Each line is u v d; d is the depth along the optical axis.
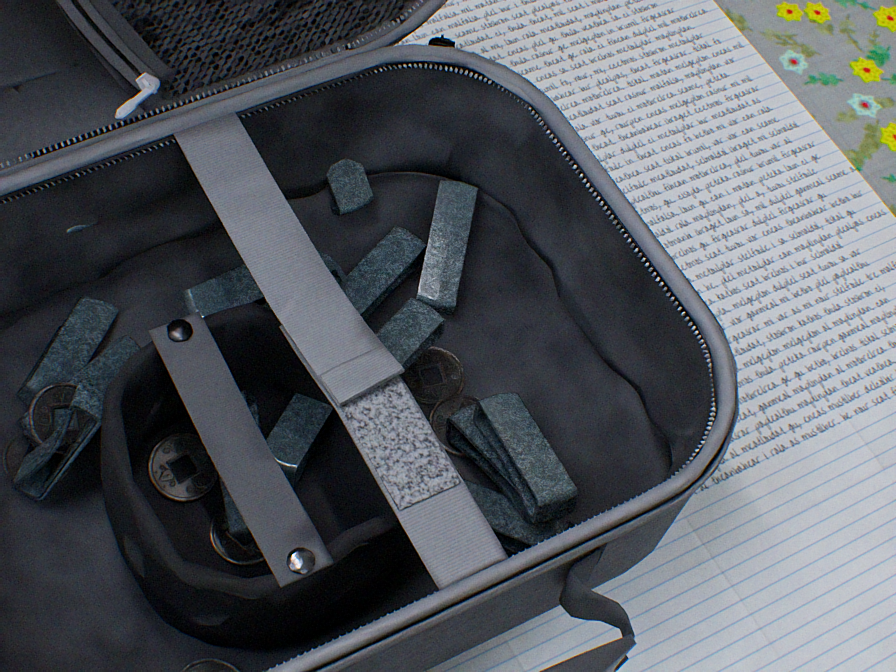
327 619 0.577
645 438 0.639
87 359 0.640
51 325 0.645
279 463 0.610
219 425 0.562
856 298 0.713
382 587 0.606
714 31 0.800
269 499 0.548
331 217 0.691
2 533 0.602
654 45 0.790
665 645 0.610
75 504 0.612
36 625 0.583
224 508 0.609
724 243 0.723
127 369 0.570
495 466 0.612
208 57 0.614
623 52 0.785
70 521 0.608
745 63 0.790
